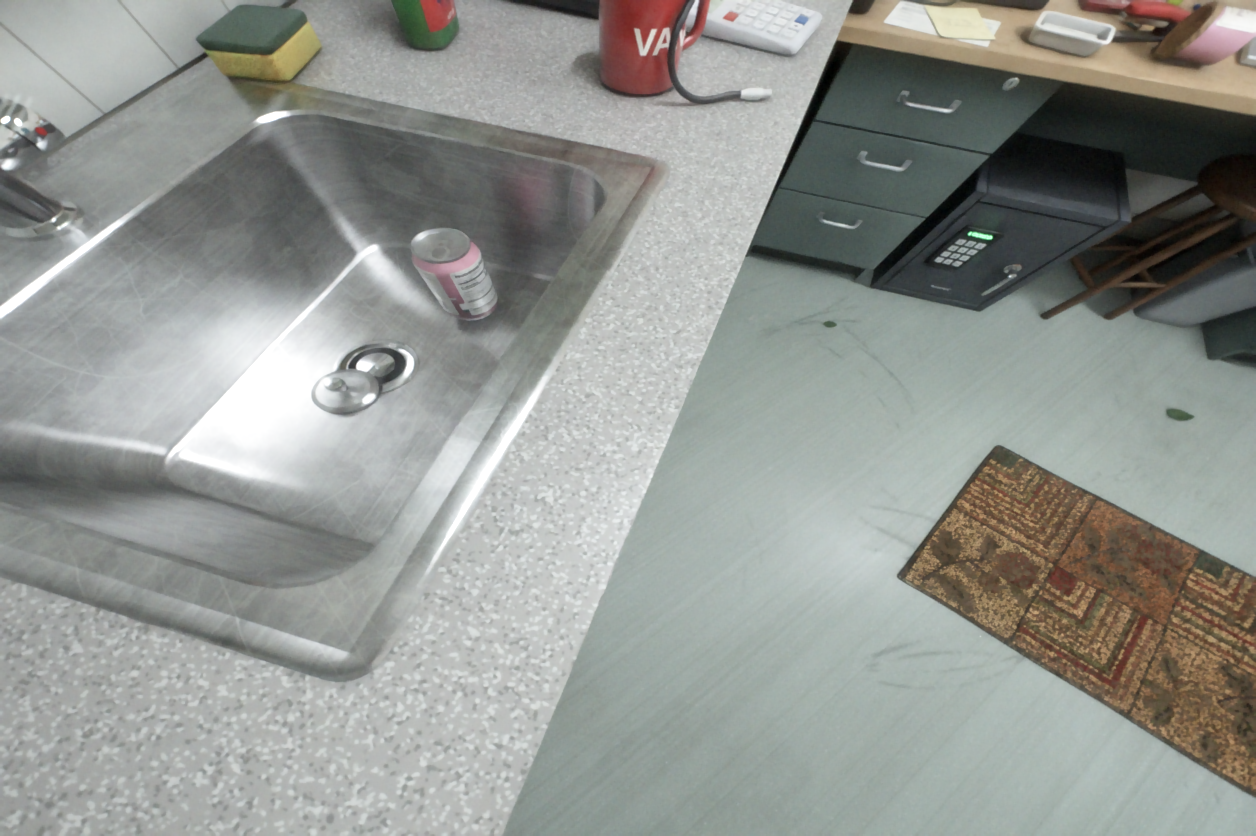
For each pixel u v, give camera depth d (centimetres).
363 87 41.2
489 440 26.1
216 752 19.6
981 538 112.8
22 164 29.5
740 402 127.5
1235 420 131.3
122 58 37.5
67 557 22.6
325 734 20.1
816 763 91.4
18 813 18.5
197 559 23.4
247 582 22.5
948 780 91.0
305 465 42.2
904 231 123.3
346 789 19.3
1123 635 103.9
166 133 37.0
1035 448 124.7
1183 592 108.7
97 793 18.9
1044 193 107.1
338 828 18.7
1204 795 91.6
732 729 93.4
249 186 39.7
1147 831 88.7
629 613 102.3
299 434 43.6
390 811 19.0
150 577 22.4
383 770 19.6
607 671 97.1
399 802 19.1
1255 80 77.8
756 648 100.2
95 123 38.2
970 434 125.8
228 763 19.5
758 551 109.5
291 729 20.1
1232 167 105.0
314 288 49.9
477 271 42.4
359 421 44.4
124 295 34.5
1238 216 101.7
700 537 110.4
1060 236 112.5
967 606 105.3
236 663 21.1
